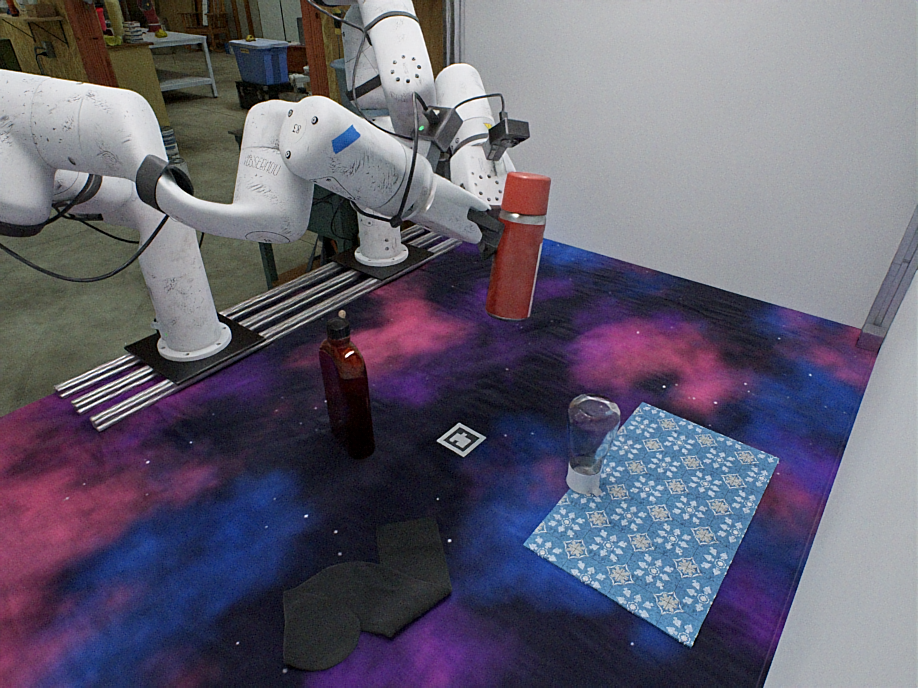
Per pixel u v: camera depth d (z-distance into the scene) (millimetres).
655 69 1205
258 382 1028
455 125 638
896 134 1012
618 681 606
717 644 638
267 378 1038
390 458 873
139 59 5035
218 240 3802
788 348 1122
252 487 825
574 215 1473
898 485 357
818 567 579
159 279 961
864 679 247
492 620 661
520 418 950
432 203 619
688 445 894
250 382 1028
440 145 633
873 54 984
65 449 887
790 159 1127
